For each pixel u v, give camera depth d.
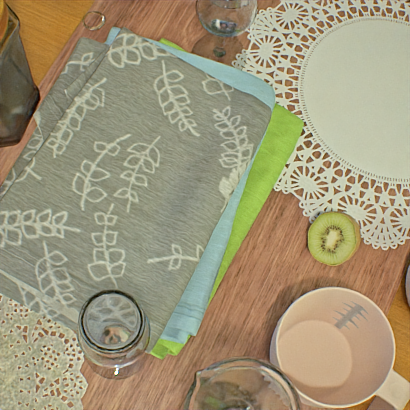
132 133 0.627
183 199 0.604
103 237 0.594
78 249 0.589
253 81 0.653
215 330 0.602
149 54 0.648
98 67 0.647
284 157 0.642
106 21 0.691
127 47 0.649
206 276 0.590
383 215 0.647
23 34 0.680
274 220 0.638
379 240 0.639
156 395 0.580
